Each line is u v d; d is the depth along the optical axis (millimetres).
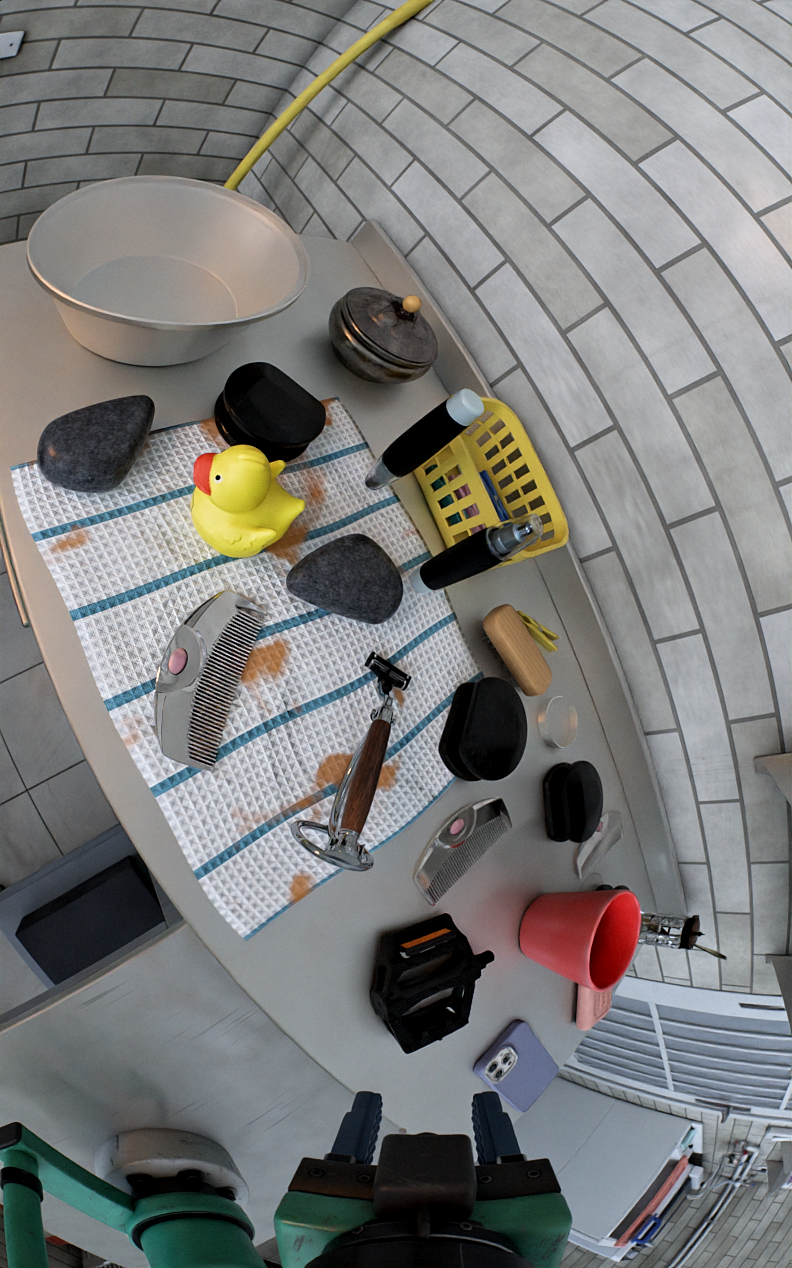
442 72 262
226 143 481
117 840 752
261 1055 275
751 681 387
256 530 284
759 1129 443
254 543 288
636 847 546
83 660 239
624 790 544
